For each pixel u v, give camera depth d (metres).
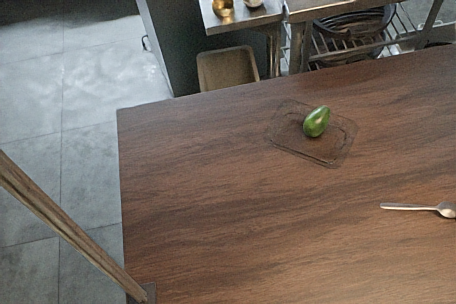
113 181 1.956
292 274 0.902
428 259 0.894
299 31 1.255
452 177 0.984
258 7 1.223
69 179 1.981
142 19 2.260
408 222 0.938
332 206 0.972
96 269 1.751
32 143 2.104
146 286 0.902
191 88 2.069
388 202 0.966
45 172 2.012
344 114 1.098
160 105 1.163
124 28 2.471
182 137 1.103
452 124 1.056
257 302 0.878
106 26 2.493
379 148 1.039
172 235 0.968
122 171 1.066
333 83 1.152
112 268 0.690
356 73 1.163
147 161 1.074
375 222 0.945
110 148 2.051
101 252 0.653
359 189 0.988
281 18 1.221
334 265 0.904
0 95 2.284
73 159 2.036
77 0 2.635
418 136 1.047
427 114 1.077
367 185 0.992
